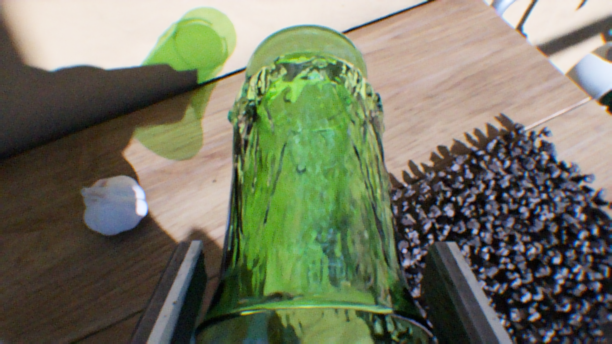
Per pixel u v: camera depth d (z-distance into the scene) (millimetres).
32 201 369
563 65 877
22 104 370
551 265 315
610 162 378
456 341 115
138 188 342
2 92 352
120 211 323
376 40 462
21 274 336
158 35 377
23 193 374
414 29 469
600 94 561
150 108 420
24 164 389
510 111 409
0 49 323
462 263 131
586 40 828
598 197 341
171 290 120
